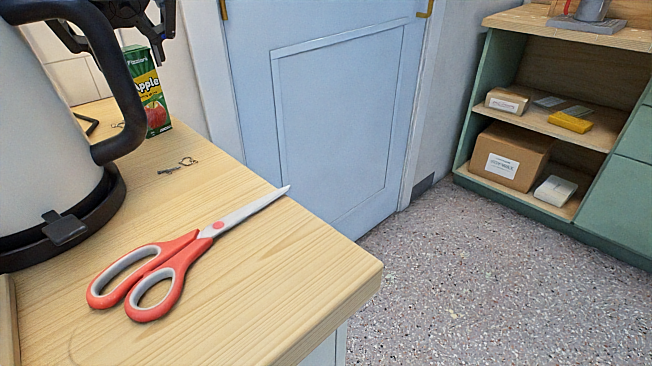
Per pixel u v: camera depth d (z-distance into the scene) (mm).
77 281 301
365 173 1394
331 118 1105
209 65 731
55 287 296
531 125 1501
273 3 792
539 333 1229
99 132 524
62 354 249
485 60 1532
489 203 1812
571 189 1651
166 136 512
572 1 1356
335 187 1288
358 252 326
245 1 745
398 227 1671
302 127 1031
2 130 274
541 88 1827
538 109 1633
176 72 704
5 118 274
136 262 318
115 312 276
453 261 1498
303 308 278
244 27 769
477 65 1680
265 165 993
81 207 340
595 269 1458
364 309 1312
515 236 1617
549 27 1277
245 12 755
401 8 1112
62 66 566
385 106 1288
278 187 1071
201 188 408
